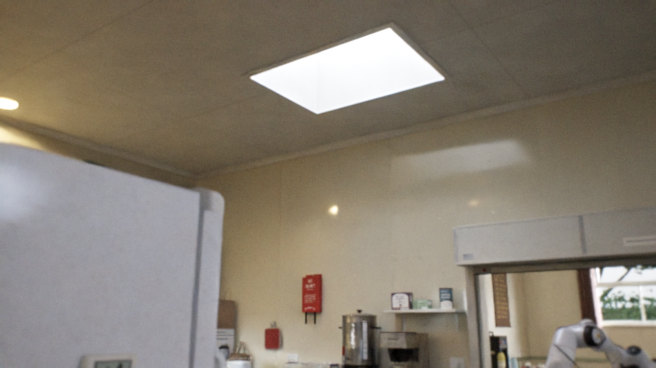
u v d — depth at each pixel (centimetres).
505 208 393.2
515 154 397.7
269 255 515.4
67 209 66.5
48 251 63.8
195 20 299.5
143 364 71.9
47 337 62.3
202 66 352.0
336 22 300.5
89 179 69.5
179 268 79.1
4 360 58.2
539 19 296.3
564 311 823.0
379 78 396.1
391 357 371.3
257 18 297.2
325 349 456.0
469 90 384.5
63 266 65.0
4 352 58.3
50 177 65.4
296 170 519.1
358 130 463.2
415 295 419.3
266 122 446.7
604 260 343.8
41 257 63.1
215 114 430.7
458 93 389.5
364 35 310.9
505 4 282.9
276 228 517.8
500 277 772.0
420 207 433.4
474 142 418.6
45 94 395.9
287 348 479.2
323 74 429.2
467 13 291.1
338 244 471.9
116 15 295.2
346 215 473.7
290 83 401.2
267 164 543.6
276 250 511.7
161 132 471.1
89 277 67.5
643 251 315.7
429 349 403.3
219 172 580.5
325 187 494.1
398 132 459.3
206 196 85.5
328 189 491.5
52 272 63.9
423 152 442.9
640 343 757.5
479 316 387.2
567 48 326.5
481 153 413.3
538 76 362.7
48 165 65.4
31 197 63.2
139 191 75.5
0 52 335.9
